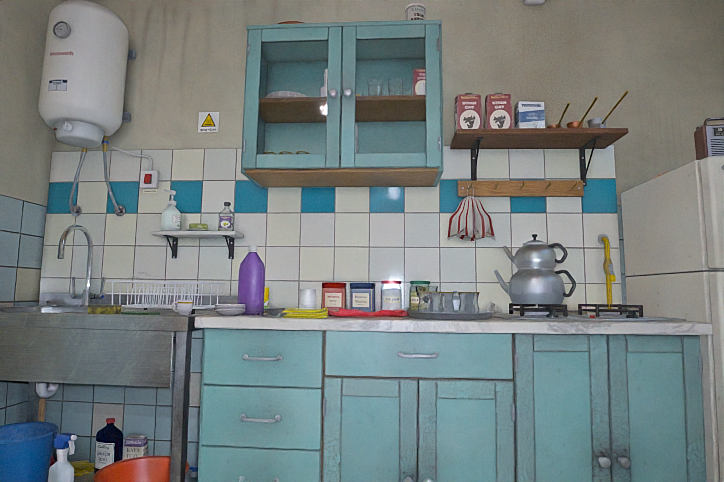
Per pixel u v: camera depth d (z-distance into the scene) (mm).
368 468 1391
